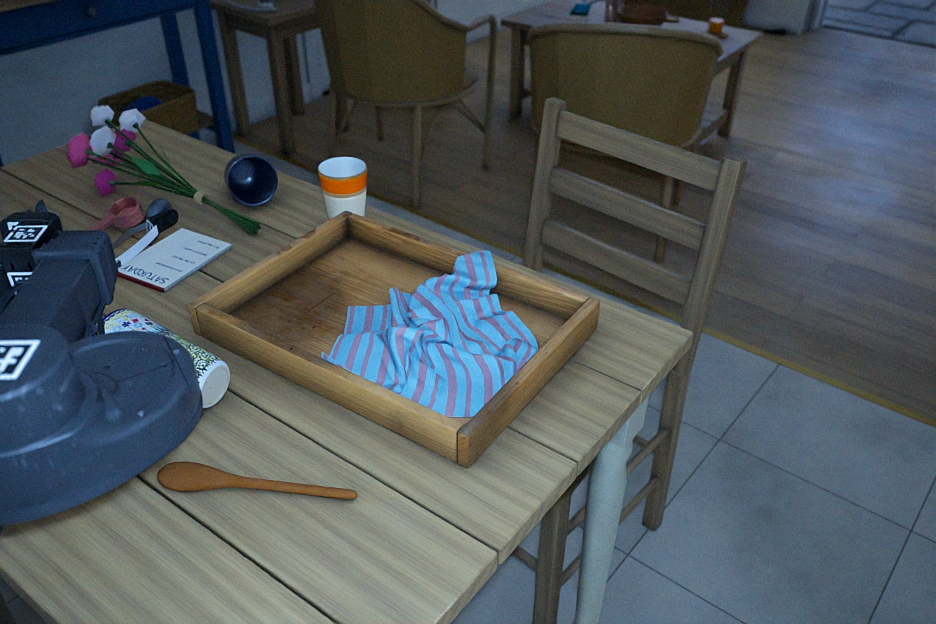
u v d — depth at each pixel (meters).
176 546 0.828
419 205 3.018
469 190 3.120
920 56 4.468
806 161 3.360
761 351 2.323
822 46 4.596
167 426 0.601
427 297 1.127
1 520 0.551
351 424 0.975
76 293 0.724
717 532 1.797
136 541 0.832
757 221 2.944
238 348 1.070
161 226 1.028
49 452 0.536
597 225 2.909
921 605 1.652
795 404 2.143
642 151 1.442
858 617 1.628
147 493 0.885
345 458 0.932
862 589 1.682
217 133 3.152
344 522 0.855
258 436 0.957
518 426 0.975
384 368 1.028
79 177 1.500
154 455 0.599
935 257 2.752
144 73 3.144
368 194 3.082
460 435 0.894
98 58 2.982
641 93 2.372
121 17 2.667
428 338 1.032
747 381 2.217
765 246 2.801
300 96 3.659
